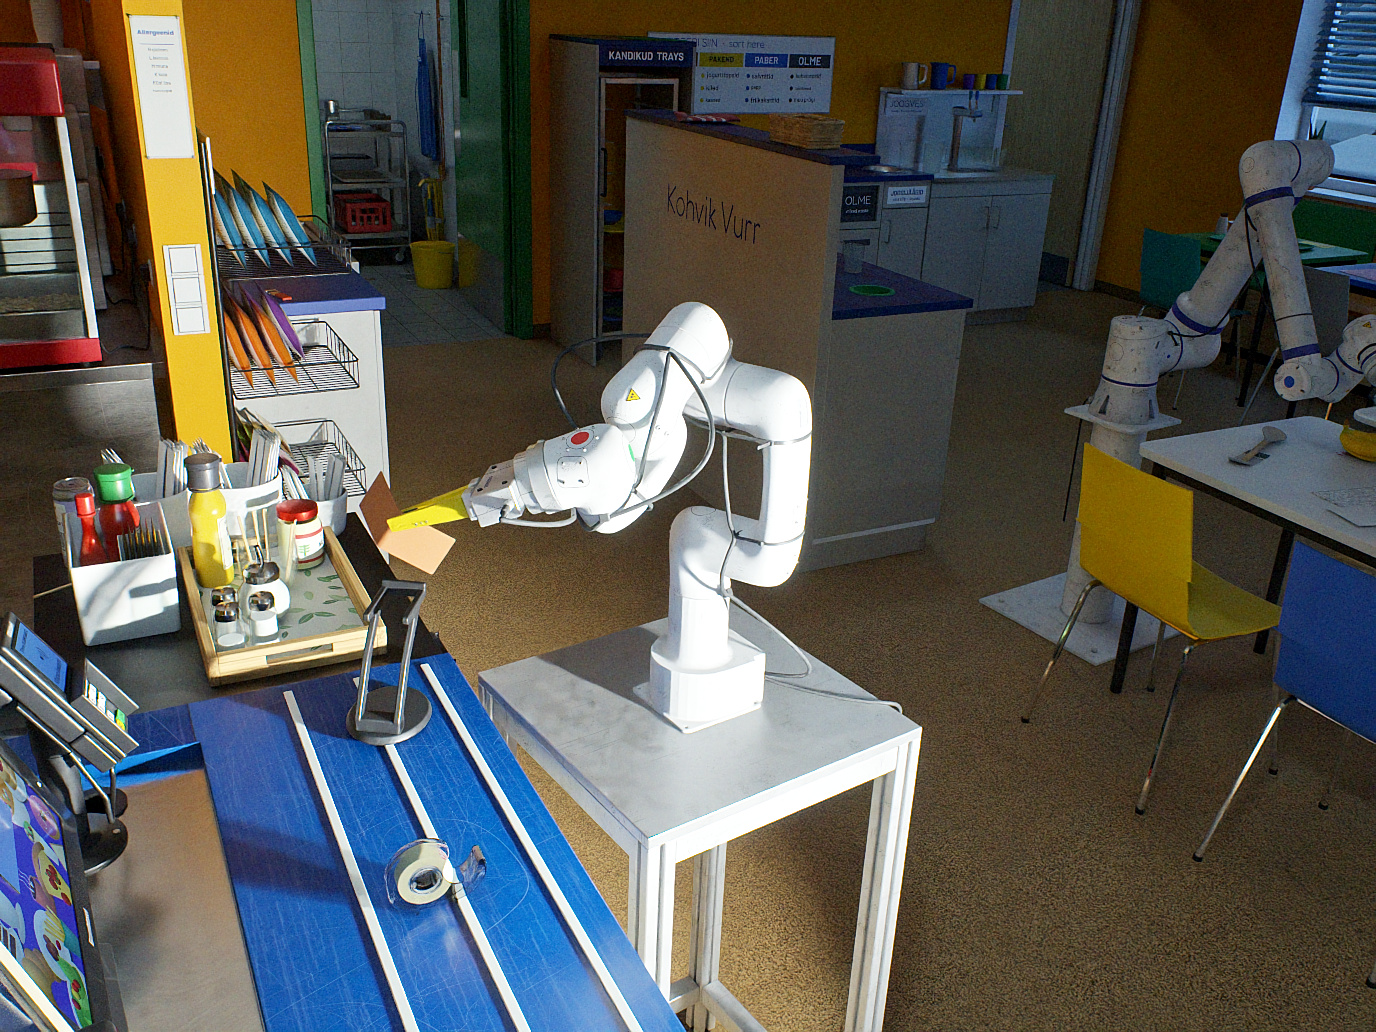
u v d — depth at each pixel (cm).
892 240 689.3
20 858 102.0
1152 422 357.6
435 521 133.3
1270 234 313.8
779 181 387.6
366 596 181.0
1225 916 262.3
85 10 435.6
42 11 393.7
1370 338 307.2
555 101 625.8
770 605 389.2
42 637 174.9
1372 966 244.5
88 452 301.4
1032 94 859.9
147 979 115.3
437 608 378.6
